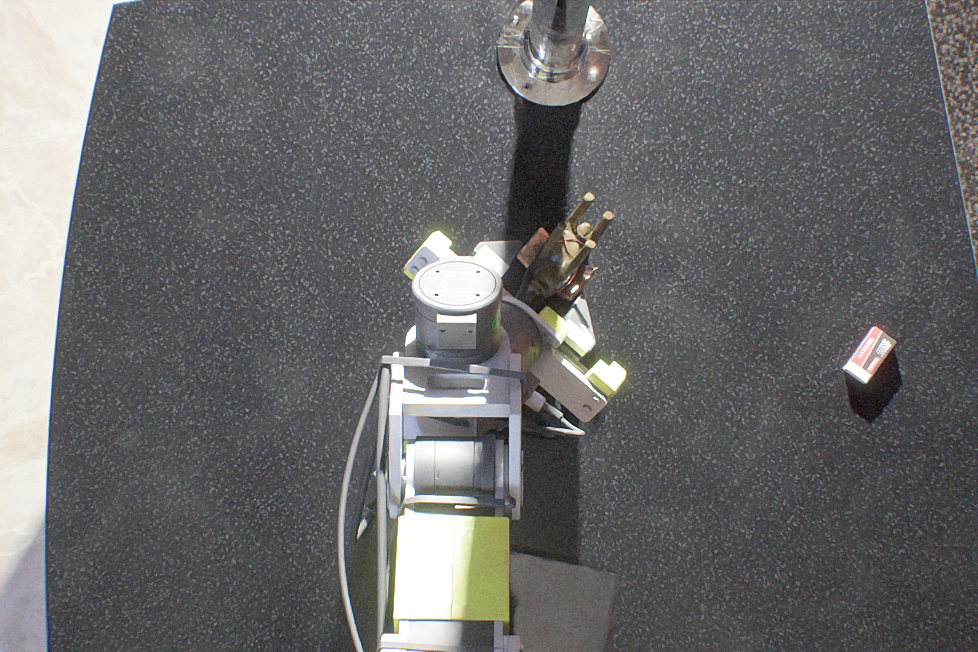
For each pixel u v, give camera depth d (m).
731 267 1.516
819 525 1.505
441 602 1.192
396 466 1.260
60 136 2.443
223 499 1.508
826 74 1.525
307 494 1.508
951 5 2.447
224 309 1.516
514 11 1.525
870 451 1.508
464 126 1.523
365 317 1.515
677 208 1.519
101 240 1.520
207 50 1.528
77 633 1.503
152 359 1.514
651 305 1.515
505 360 1.306
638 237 1.518
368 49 1.527
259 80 1.526
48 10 2.452
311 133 1.524
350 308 1.516
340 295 1.516
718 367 1.512
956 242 1.517
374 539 1.506
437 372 1.296
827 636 1.500
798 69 1.525
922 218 1.518
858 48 1.526
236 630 1.502
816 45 1.526
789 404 1.510
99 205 1.521
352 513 1.507
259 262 1.518
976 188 2.434
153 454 1.510
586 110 1.524
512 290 1.516
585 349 1.417
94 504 1.508
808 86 1.524
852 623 1.500
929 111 1.522
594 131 1.523
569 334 1.417
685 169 1.521
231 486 1.508
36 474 2.419
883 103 1.523
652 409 1.510
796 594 1.502
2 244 2.435
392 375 1.288
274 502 1.508
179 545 1.506
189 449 1.510
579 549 1.504
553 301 1.515
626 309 1.515
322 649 1.501
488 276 1.302
